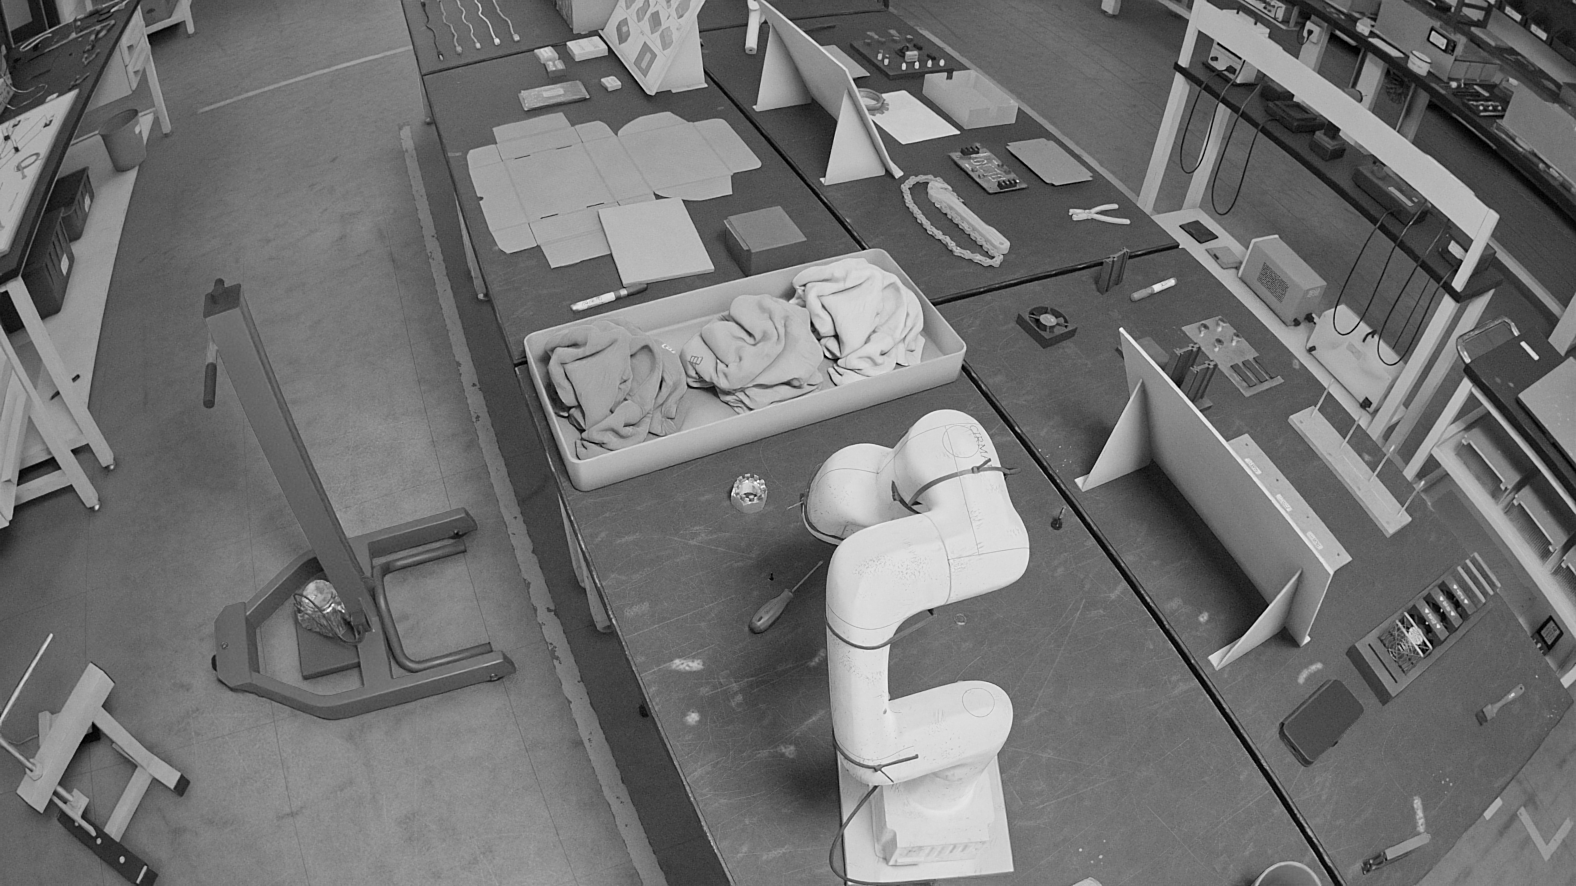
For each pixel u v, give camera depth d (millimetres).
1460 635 1233
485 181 1928
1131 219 1974
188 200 3258
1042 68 4255
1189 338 1711
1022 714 1181
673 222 1826
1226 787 1107
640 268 1723
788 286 1681
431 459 2419
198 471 2333
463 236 2792
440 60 2362
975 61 4230
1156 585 1326
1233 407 1591
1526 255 3717
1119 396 1588
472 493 2352
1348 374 2496
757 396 1466
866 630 762
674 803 1851
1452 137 4593
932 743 847
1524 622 1964
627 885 1722
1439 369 2295
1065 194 2017
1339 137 2271
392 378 2611
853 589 757
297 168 3394
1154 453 1446
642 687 1185
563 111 2150
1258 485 1066
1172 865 1035
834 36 2515
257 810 1722
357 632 1946
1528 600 2010
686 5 2098
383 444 2443
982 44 4387
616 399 1429
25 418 1744
